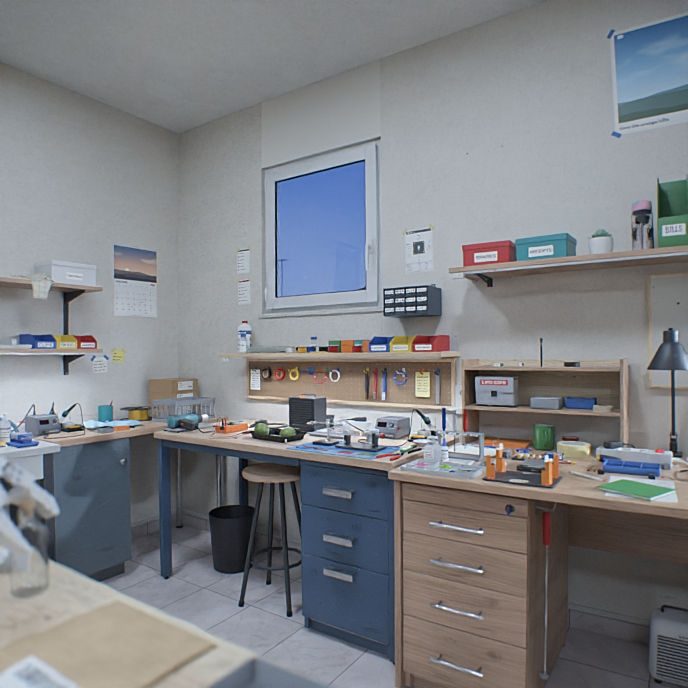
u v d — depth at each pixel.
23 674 0.398
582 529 1.977
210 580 2.527
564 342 2.085
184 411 3.140
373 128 2.591
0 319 2.512
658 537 1.831
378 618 1.847
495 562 1.503
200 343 3.295
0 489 0.513
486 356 2.265
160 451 2.528
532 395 2.131
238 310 3.108
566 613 1.934
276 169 2.988
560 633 1.844
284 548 2.217
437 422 2.392
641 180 1.928
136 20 2.226
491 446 2.010
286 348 2.680
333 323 2.721
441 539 1.598
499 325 2.234
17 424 2.477
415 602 1.645
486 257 2.048
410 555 1.657
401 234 2.501
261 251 3.008
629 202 1.952
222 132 3.200
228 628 2.075
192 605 2.268
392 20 2.263
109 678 0.396
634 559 1.932
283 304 2.917
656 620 1.669
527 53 2.165
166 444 2.511
